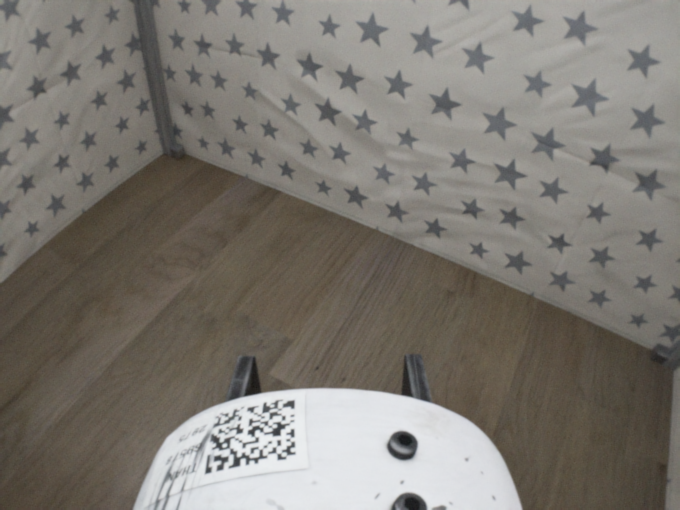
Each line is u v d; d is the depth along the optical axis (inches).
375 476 2.29
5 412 15.13
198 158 27.80
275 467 2.33
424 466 2.41
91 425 15.38
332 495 2.16
